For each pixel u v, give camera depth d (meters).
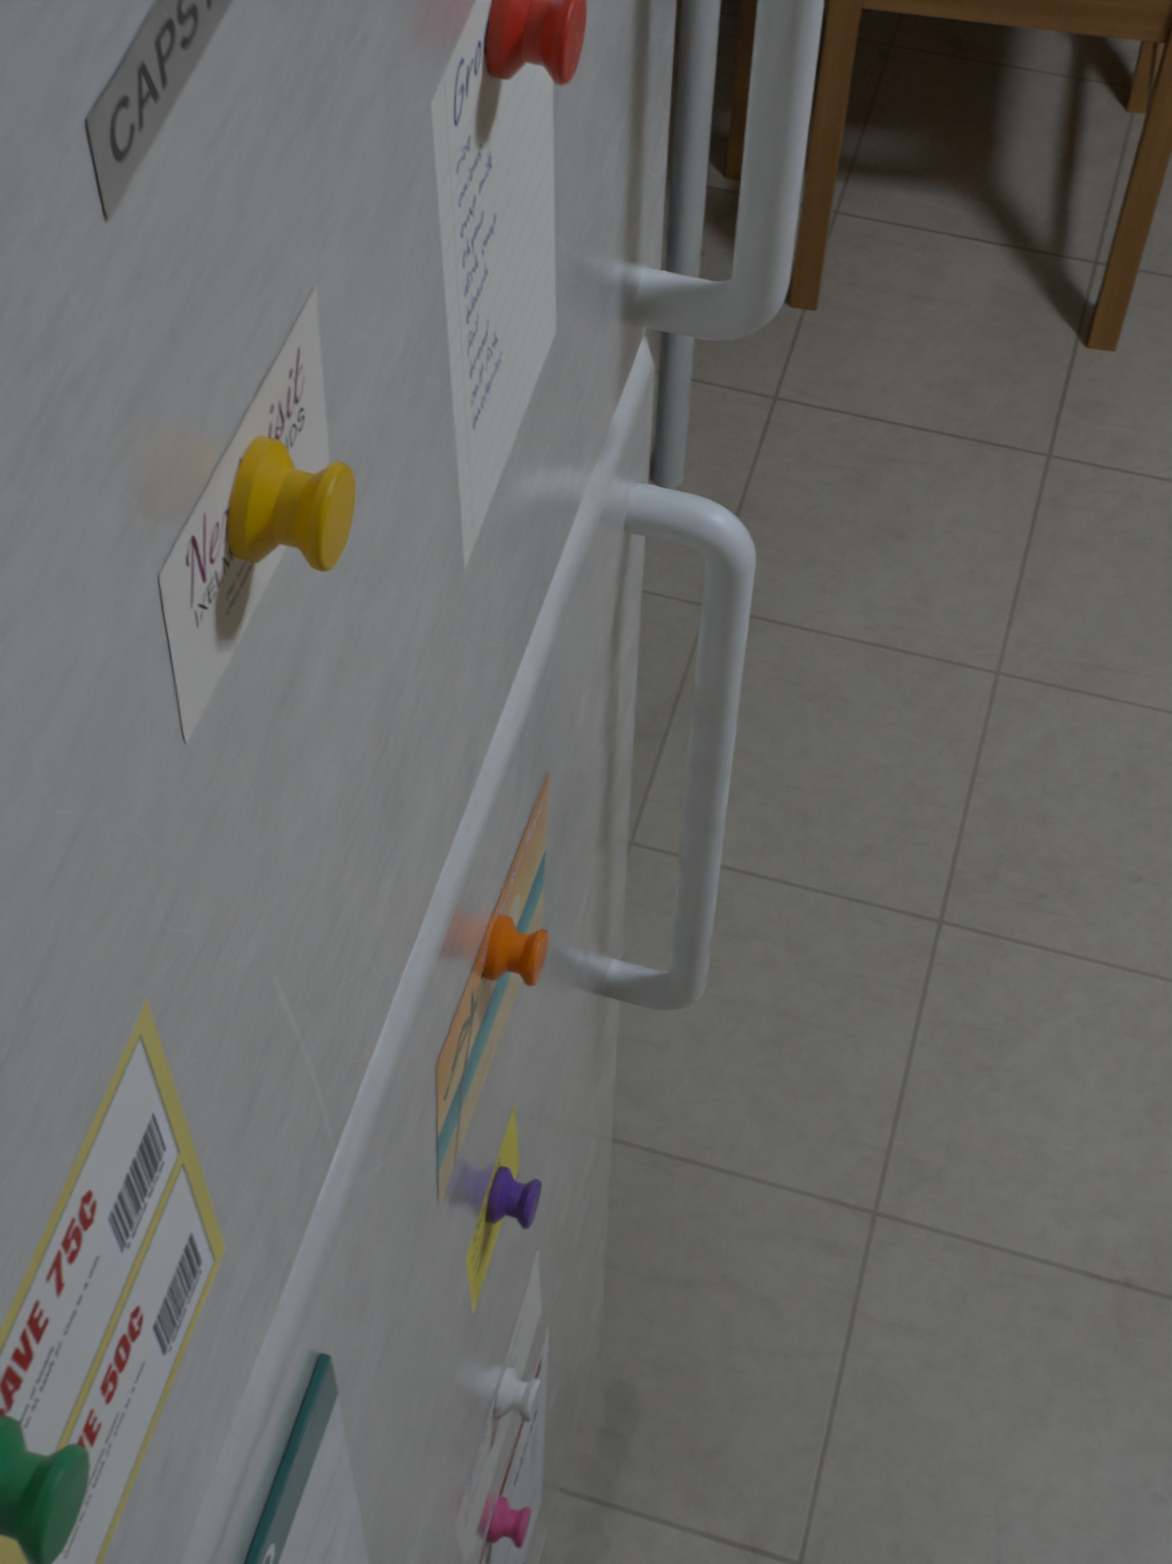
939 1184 2.044
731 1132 2.070
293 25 0.453
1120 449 2.538
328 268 0.509
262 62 0.441
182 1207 0.570
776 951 2.177
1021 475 2.517
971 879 2.224
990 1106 2.087
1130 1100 2.092
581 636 0.955
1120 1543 1.873
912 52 2.910
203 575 0.473
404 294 0.573
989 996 2.151
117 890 0.468
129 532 0.429
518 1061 1.062
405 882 0.733
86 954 0.459
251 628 0.514
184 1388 0.615
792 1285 1.990
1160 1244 2.015
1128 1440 1.919
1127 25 2.339
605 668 1.040
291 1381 0.743
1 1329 0.465
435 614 0.686
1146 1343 1.965
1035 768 2.298
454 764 0.764
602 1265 1.716
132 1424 0.574
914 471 2.520
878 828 2.256
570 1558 1.861
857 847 2.244
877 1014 2.139
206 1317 0.619
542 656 0.886
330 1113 0.706
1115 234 2.520
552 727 0.938
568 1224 1.427
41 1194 0.468
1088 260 2.704
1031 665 2.370
